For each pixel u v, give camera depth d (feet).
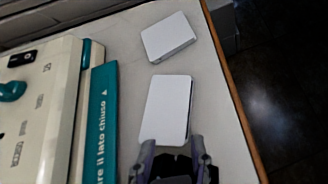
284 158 2.911
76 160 0.746
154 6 1.312
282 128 3.127
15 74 0.841
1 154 0.668
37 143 0.673
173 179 0.311
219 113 0.894
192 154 0.549
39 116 0.725
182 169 0.669
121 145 0.873
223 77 0.984
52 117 0.726
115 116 0.822
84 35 1.250
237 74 3.708
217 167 0.771
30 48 0.910
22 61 0.849
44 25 1.353
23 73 0.839
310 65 3.624
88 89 0.913
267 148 3.007
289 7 4.400
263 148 3.013
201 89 0.965
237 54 3.934
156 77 0.959
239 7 4.583
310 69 3.583
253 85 3.557
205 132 0.859
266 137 3.088
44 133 0.689
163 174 0.642
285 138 3.048
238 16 4.445
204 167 0.469
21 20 1.245
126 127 0.912
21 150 0.667
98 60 1.037
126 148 0.864
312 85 3.426
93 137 0.784
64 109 0.766
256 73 3.672
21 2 1.145
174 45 1.046
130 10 1.319
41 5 1.237
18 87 0.767
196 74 1.011
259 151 2.999
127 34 1.211
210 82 0.979
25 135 0.693
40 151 0.658
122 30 1.233
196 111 0.912
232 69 3.775
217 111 0.900
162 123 0.839
